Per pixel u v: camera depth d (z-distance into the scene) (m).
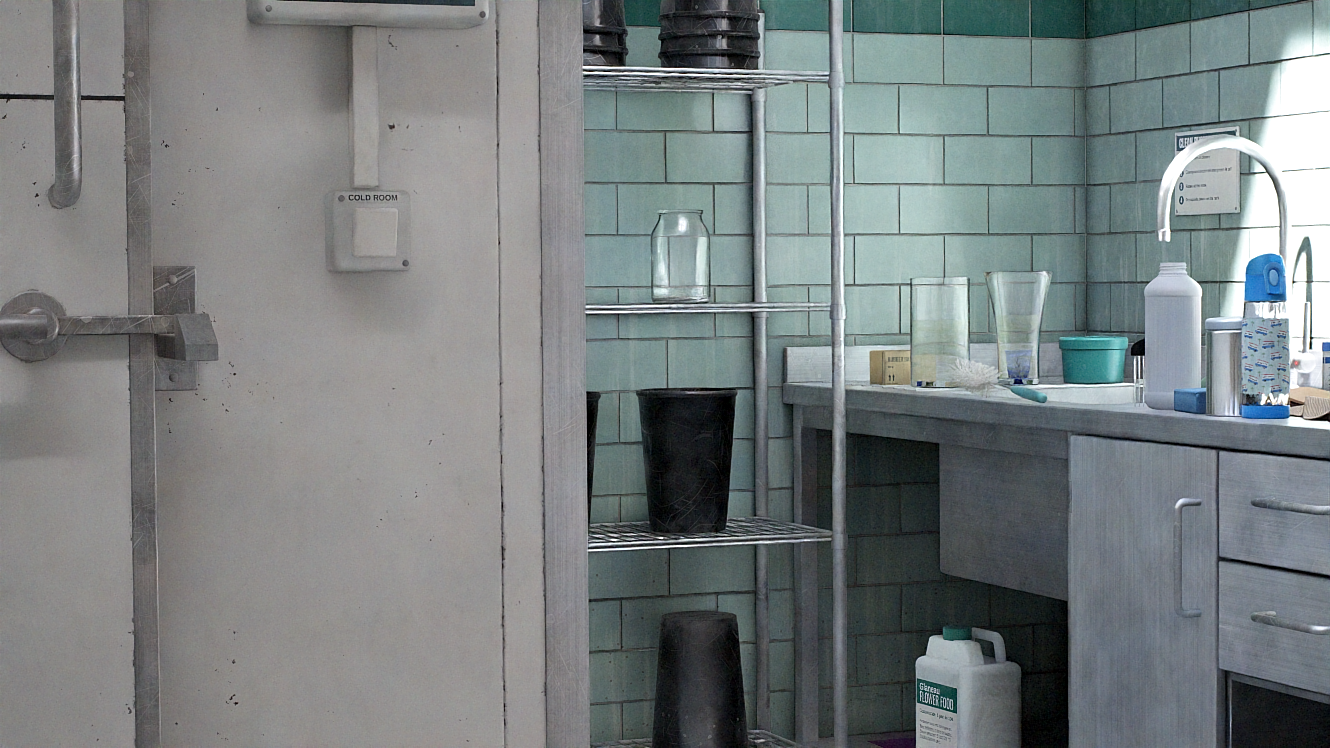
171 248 2.307
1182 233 5.035
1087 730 4.047
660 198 5.036
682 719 4.786
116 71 2.208
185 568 2.321
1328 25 4.576
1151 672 3.867
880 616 5.235
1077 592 4.067
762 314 5.085
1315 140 4.621
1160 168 5.104
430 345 2.395
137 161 2.215
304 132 2.346
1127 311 5.232
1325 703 3.769
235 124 2.324
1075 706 4.080
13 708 2.194
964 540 4.551
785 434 5.147
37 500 2.196
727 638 4.806
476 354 2.411
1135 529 3.901
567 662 2.449
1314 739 3.764
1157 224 4.495
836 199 4.742
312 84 2.348
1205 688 3.731
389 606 2.389
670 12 4.765
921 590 5.265
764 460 5.100
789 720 5.170
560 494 2.441
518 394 2.427
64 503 2.204
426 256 2.391
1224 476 3.674
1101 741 4.008
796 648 5.134
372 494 2.380
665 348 5.054
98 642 2.218
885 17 5.195
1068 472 4.119
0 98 2.174
